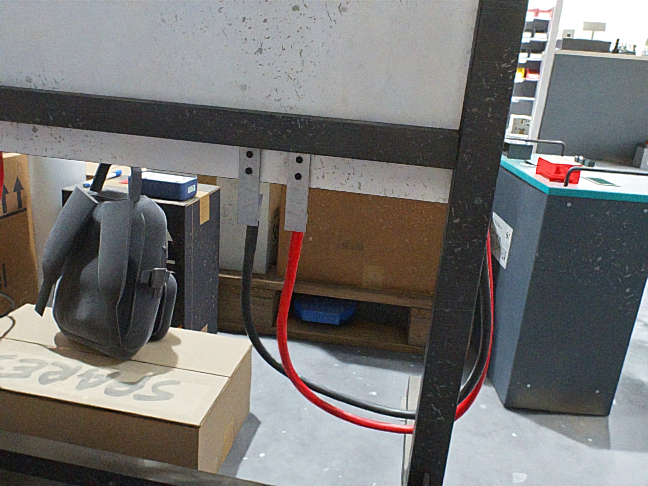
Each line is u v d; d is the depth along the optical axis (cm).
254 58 56.8
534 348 109.5
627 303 106.1
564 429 108.8
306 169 58.8
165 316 97.4
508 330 114.6
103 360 91.9
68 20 59.2
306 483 89.4
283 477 90.3
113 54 59.4
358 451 97.8
